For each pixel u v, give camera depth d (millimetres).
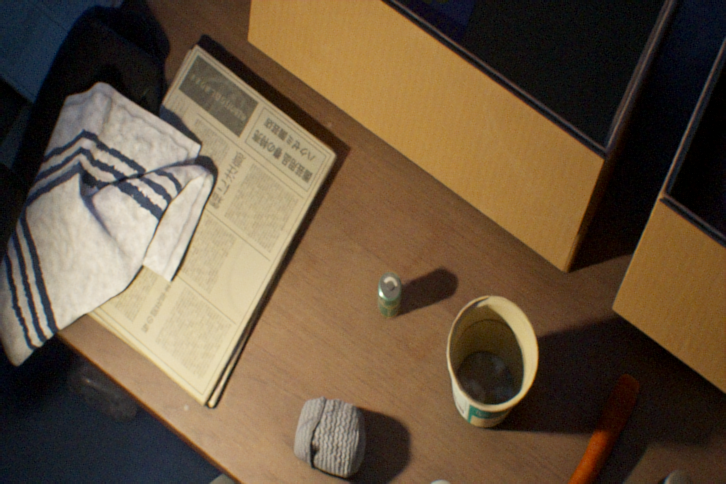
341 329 1542
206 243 1552
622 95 1617
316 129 1609
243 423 1512
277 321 1545
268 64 1632
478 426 1505
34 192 1543
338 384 1525
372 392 1522
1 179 1592
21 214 1546
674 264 1338
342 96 1473
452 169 1442
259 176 1574
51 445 2077
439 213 1580
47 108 1555
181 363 1512
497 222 1449
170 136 1569
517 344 1473
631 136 1607
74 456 2072
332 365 1531
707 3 1655
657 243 1335
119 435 2082
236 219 1560
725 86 1620
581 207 1367
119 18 1602
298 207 1563
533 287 1556
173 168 1544
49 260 1531
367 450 1504
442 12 1635
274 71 1630
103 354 1534
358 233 1574
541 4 1650
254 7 1471
